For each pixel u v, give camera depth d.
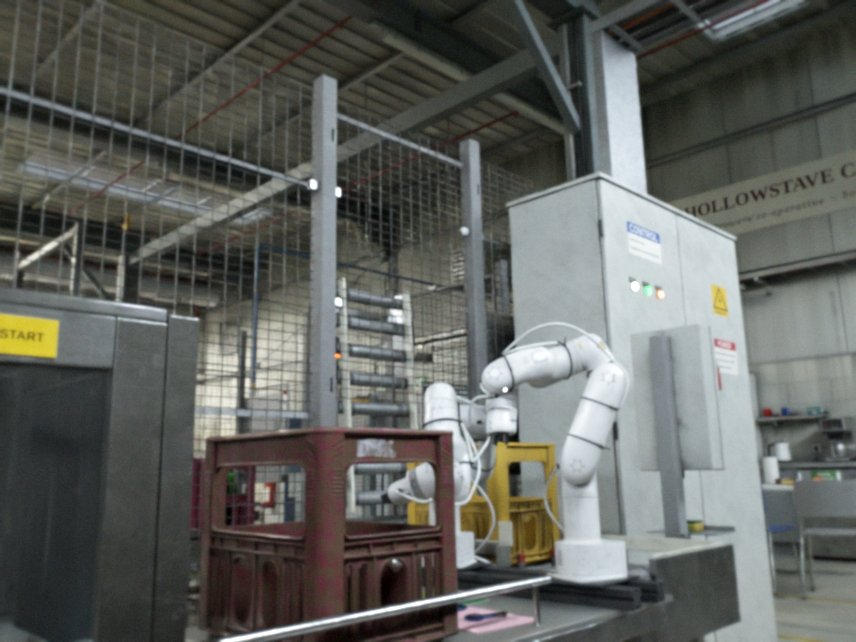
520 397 2.914
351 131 10.338
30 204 12.761
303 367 6.182
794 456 7.858
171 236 7.722
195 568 3.184
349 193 12.597
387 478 5.686
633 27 3.465
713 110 9.030
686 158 9.205
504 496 2.147
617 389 1.581
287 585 1.163
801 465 7.221
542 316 2.888
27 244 14.953
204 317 17.621
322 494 1.127
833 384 7.678
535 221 2.975
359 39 8.073
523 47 8.355
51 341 0.777
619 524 2.540
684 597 1.768
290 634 1.007
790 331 8.052
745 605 3.066
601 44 3.408
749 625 3.063
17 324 0.756
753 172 8.574
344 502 1.147
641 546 2.129
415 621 1.207
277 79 8.928
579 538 1.623
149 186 12.506
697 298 3.210
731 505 3.123
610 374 1.588
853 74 7.931
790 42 8.302
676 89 9.363
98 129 9.582
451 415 1.681
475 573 1.781
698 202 9.007
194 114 9.756
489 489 2.160
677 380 2.253
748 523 3.213
